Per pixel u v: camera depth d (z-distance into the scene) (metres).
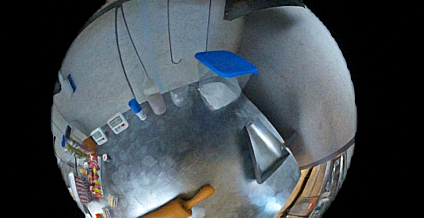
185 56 0.358
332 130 0.115
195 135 0.334
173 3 0.130
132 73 0.278
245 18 0.268
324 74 0.102
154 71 0.332
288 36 0.162
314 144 0.224
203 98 0.432
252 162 0.268
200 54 0.302
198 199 0.187
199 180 0.254
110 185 0.179
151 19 0.153
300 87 0.240
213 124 0.363
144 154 0.279
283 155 0.278
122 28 0.115
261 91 0.452
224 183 0.251
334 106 0.093
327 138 0.145
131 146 0.286
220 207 0.206
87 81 0.137
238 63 0.284
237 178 0.260
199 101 0.420
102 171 0.197
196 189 0.237
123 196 0.174
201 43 0.337
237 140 0.333
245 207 0.200
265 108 0.474
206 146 0.315
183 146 0.310
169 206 0.163
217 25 0.280
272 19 0.159
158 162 0.272
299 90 0.250
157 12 0.139
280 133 0.429
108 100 0.273
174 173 0.259
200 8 0.184
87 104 0.187
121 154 0.261
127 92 0.322
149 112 0.373
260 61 0.364
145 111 0.374
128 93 0.329
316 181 0.452
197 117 0.375
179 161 0.282
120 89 0.287
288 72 0.264
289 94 0.307
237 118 0.385
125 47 0.181
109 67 0.188
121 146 0.278
